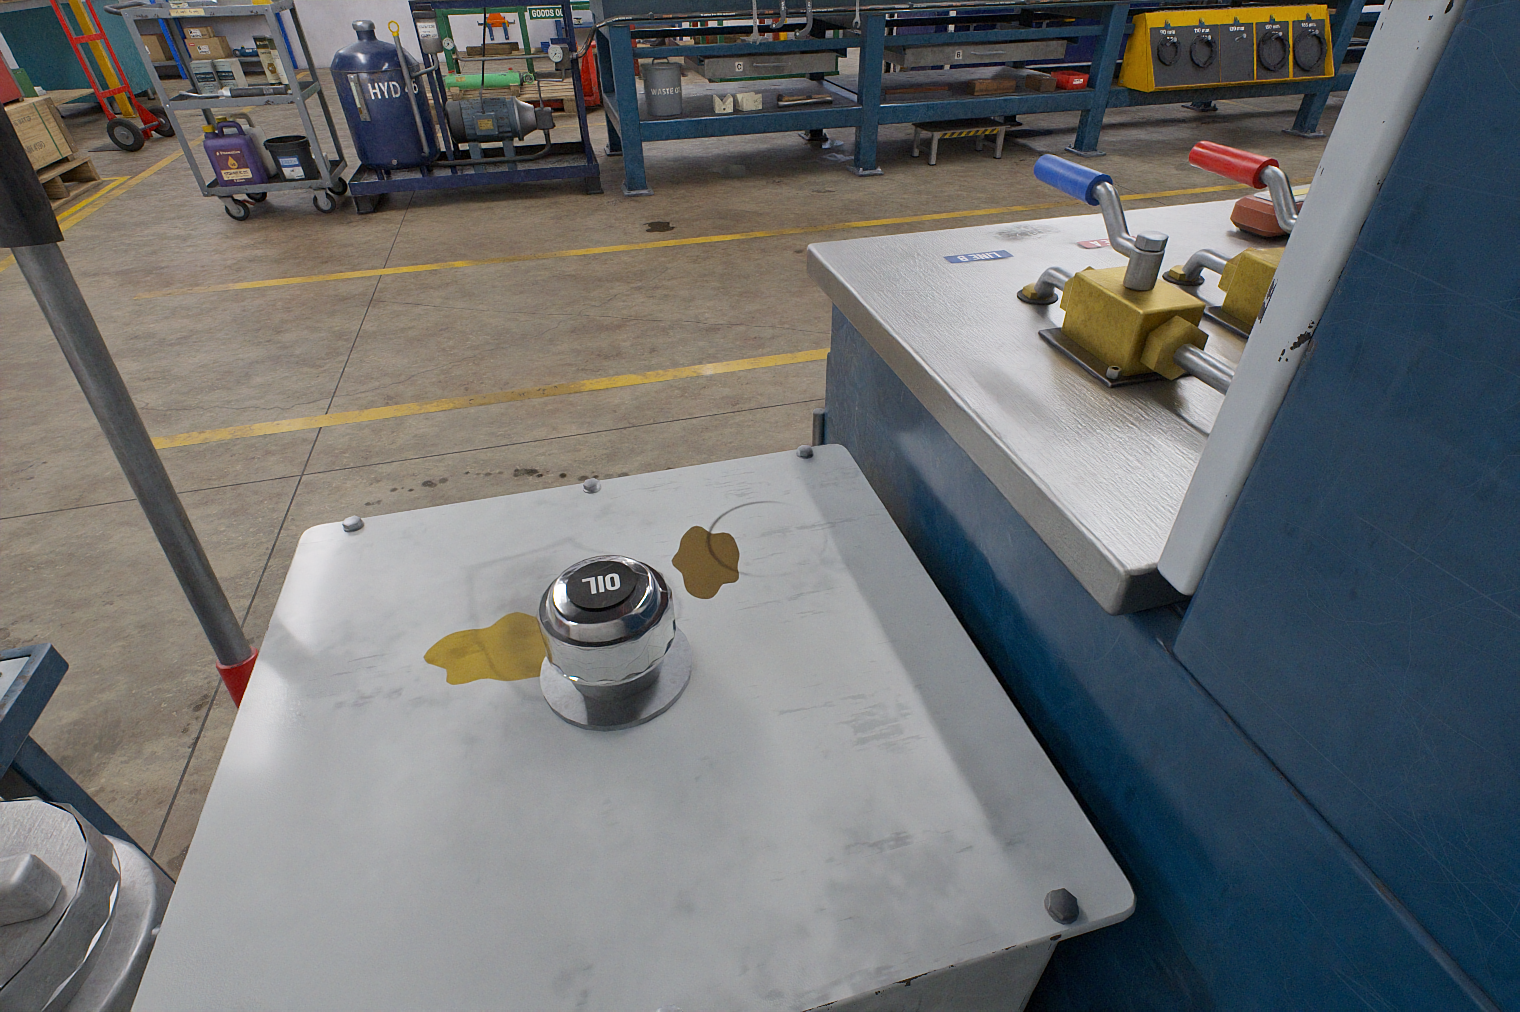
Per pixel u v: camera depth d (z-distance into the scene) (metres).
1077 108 4.311
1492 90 0.154
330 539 0.467
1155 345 0.375
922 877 0.294
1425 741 0.190
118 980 0.301
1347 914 0.221
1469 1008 0.191
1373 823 0.208
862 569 0.437
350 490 1.856
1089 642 0.324
